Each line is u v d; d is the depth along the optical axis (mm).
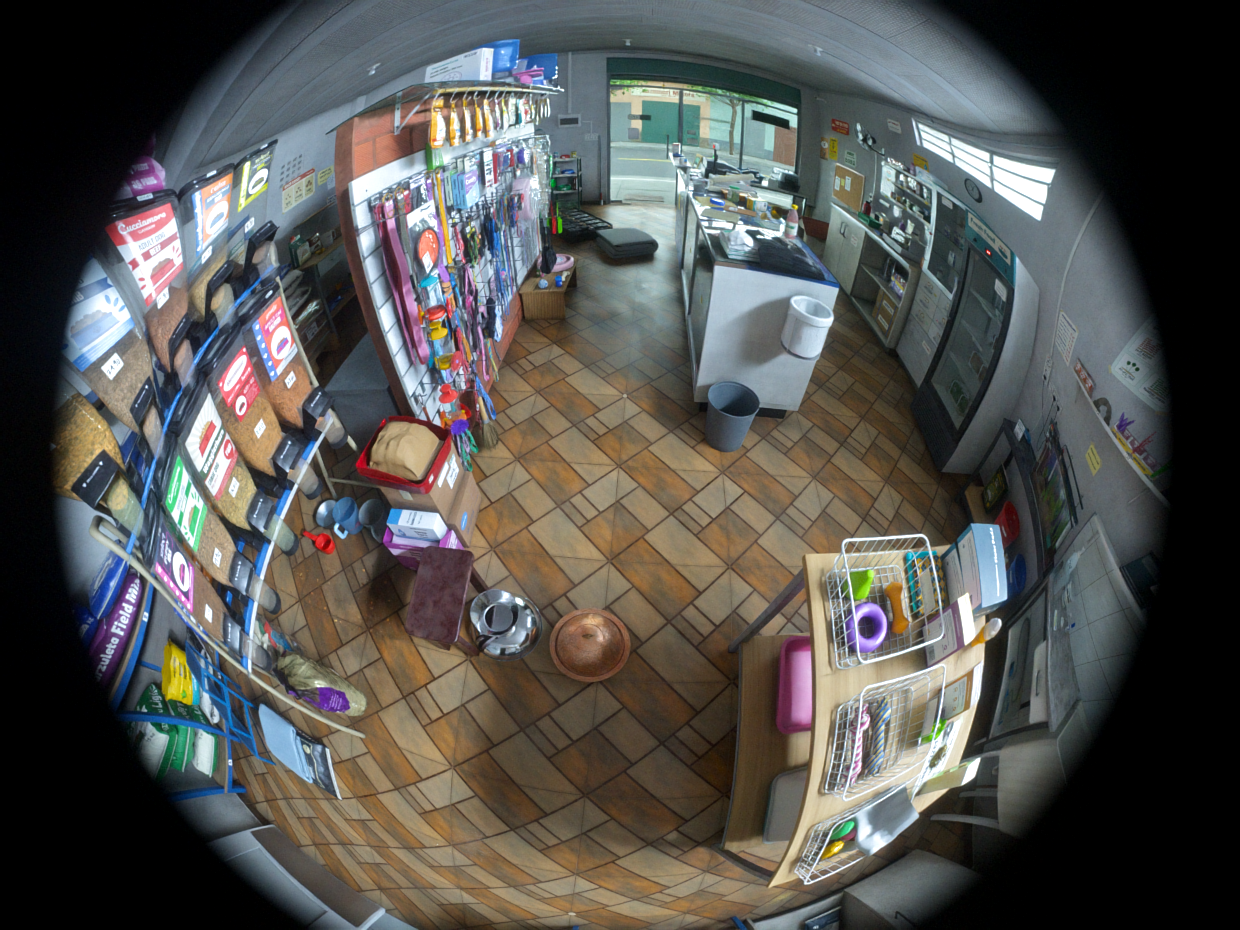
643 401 2319
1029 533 1086
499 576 1639
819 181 4169
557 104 3793
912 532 1713
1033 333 870
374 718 1149
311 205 2319
